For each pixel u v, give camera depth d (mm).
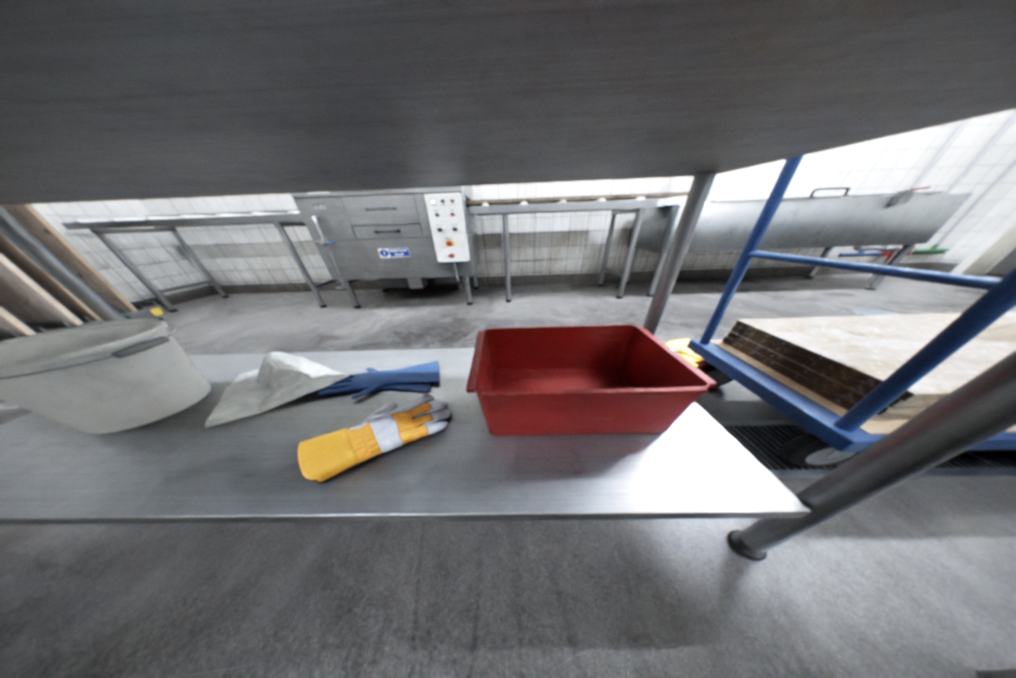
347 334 1565
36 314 1503
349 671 377
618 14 110
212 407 626
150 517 389
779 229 1724
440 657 386
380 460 468
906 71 166
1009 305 335
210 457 487
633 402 431
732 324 1499
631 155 365
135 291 2121
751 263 2475
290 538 542
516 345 686
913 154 1954
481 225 2276
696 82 170
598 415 458
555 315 1746
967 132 1873
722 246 1793
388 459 469
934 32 130
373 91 166
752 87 180
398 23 111
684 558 487
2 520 397
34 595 470
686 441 483
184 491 425
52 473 467
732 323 1513
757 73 162
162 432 553
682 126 253
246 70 139
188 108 179
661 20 115
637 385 622
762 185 2081
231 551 524
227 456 488
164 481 443
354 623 422
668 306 1836
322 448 443
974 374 510
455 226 1575
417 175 453
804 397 607
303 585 470
